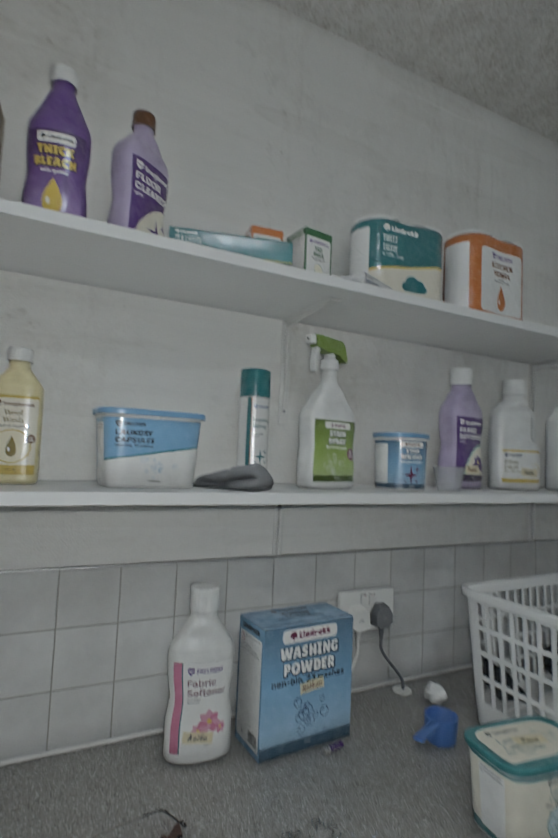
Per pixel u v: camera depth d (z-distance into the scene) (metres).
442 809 0.727
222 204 1.005
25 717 0.803
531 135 1.450
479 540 1.285
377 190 1.185
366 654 1.103
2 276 0.823
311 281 0.811
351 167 1.154
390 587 1.135
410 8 1.075
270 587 1.006
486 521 1.299
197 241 0.761
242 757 0.831
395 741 0.898
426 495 0.900
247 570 0.986
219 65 1.015
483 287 1.111
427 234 1.054
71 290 0.870
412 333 1.114
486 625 0.944
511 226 1.394
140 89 0.940
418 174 1.246
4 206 0.615
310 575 1.049
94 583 0.858
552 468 1.213
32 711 0.808
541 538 1.393
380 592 1.116
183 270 0.786
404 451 0.941
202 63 0.999
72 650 0.838
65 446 0.855
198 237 0.762
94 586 0.858
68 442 0.857
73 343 0.868
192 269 0.780
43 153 0.717
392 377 1.181
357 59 1.175
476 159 1.342
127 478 0.736
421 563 1.185
